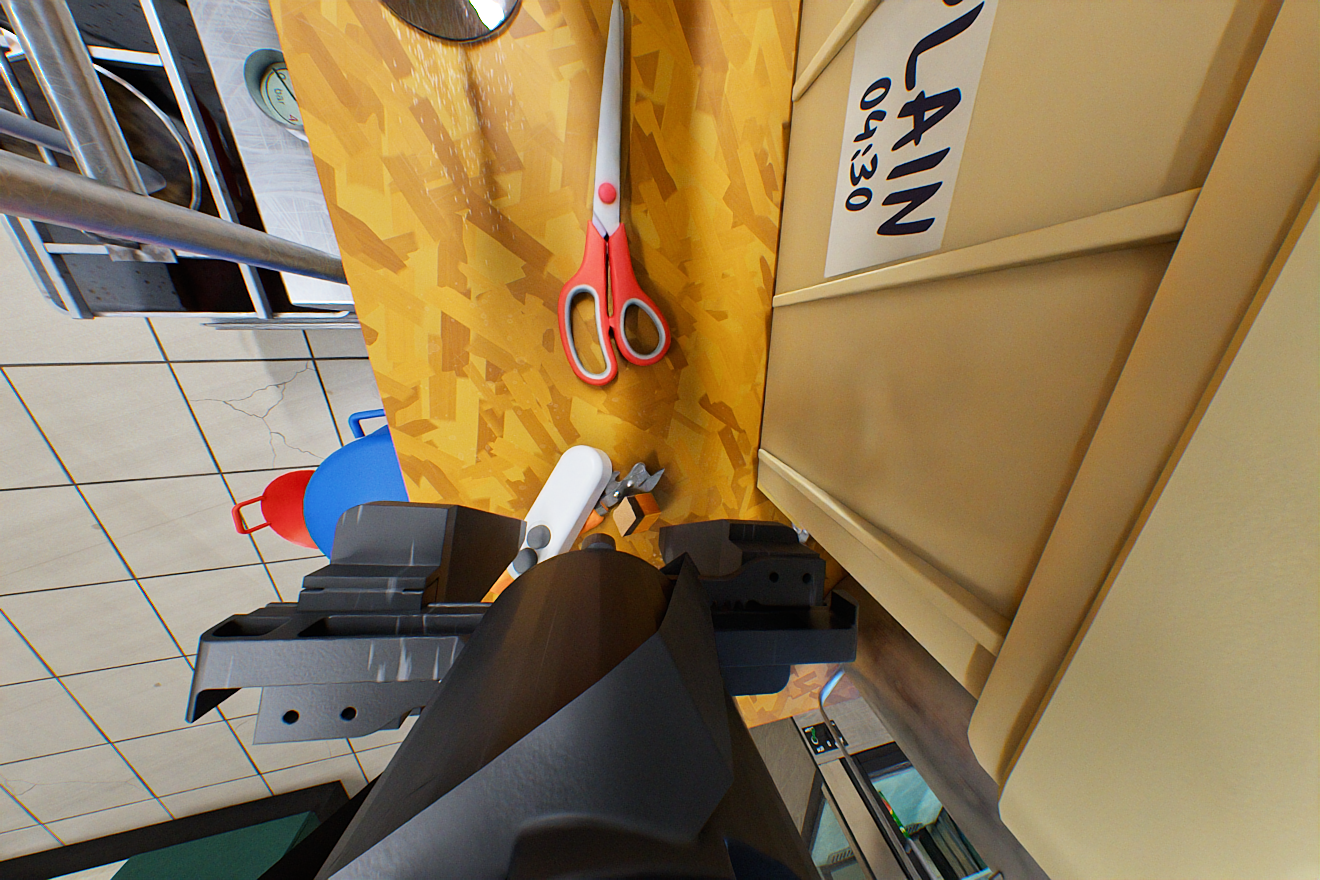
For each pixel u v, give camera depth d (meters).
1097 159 0.076
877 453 0.143
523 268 0.192
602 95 0.169
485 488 0.227
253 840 0.991
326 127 0.157
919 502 0.125
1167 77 0.066
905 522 0.132
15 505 0.740
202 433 0.773
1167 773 0.060
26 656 0.838
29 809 0.963
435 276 0.184
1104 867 0.068
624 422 0.234
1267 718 0.050
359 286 0.178
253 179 0.339
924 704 0.234
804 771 0.974
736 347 0.234
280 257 0.214
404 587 0.081
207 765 1.041
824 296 0.163
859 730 0.989
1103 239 0.070
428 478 0.217
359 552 0.086
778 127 0.197
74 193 0.129
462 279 0.187
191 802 1.070
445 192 0.174
